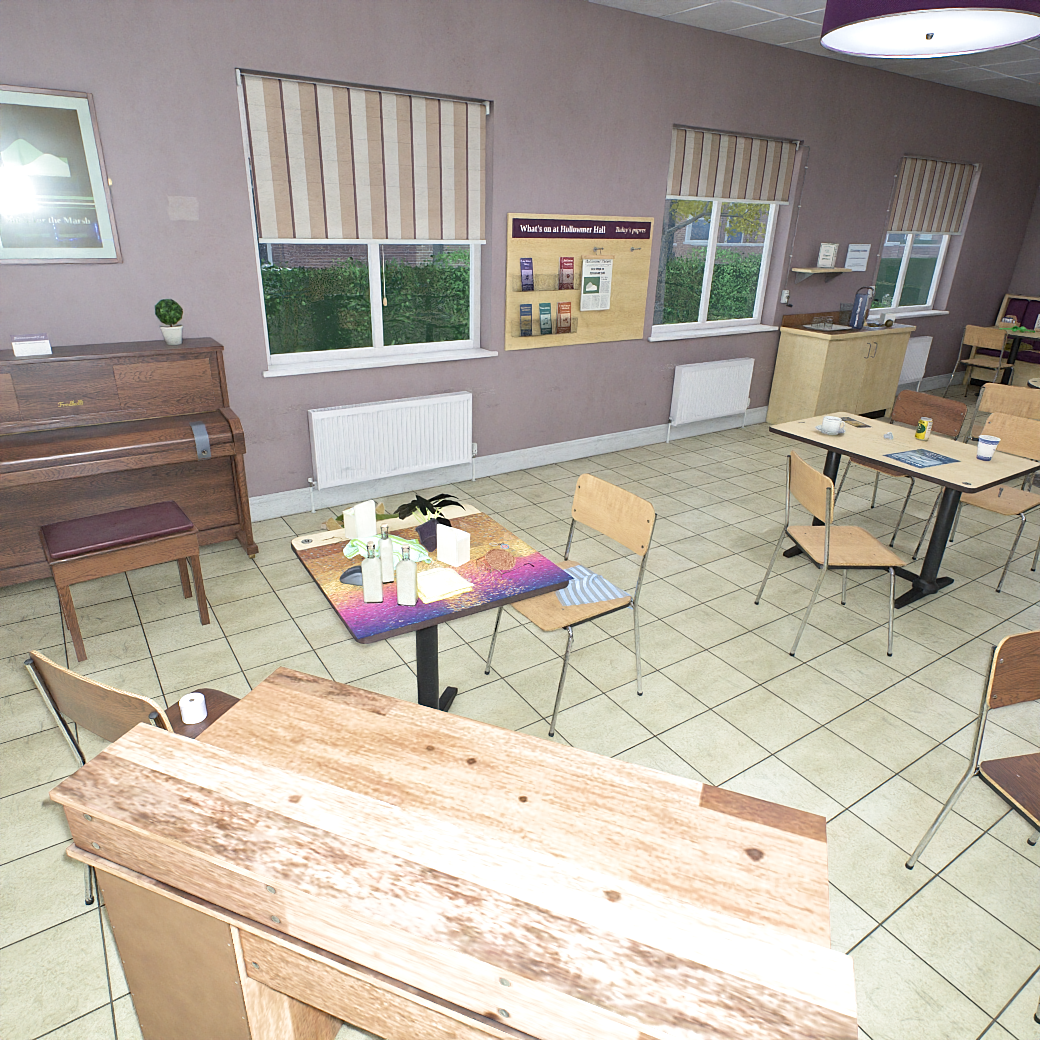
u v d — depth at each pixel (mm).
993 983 1821
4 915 1908
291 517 4382
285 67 3594
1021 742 2676
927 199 7097
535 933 971
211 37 3382
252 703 1594
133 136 3347
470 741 1503
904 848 2205
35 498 3377
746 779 2455
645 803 1359
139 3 3192
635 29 4611
